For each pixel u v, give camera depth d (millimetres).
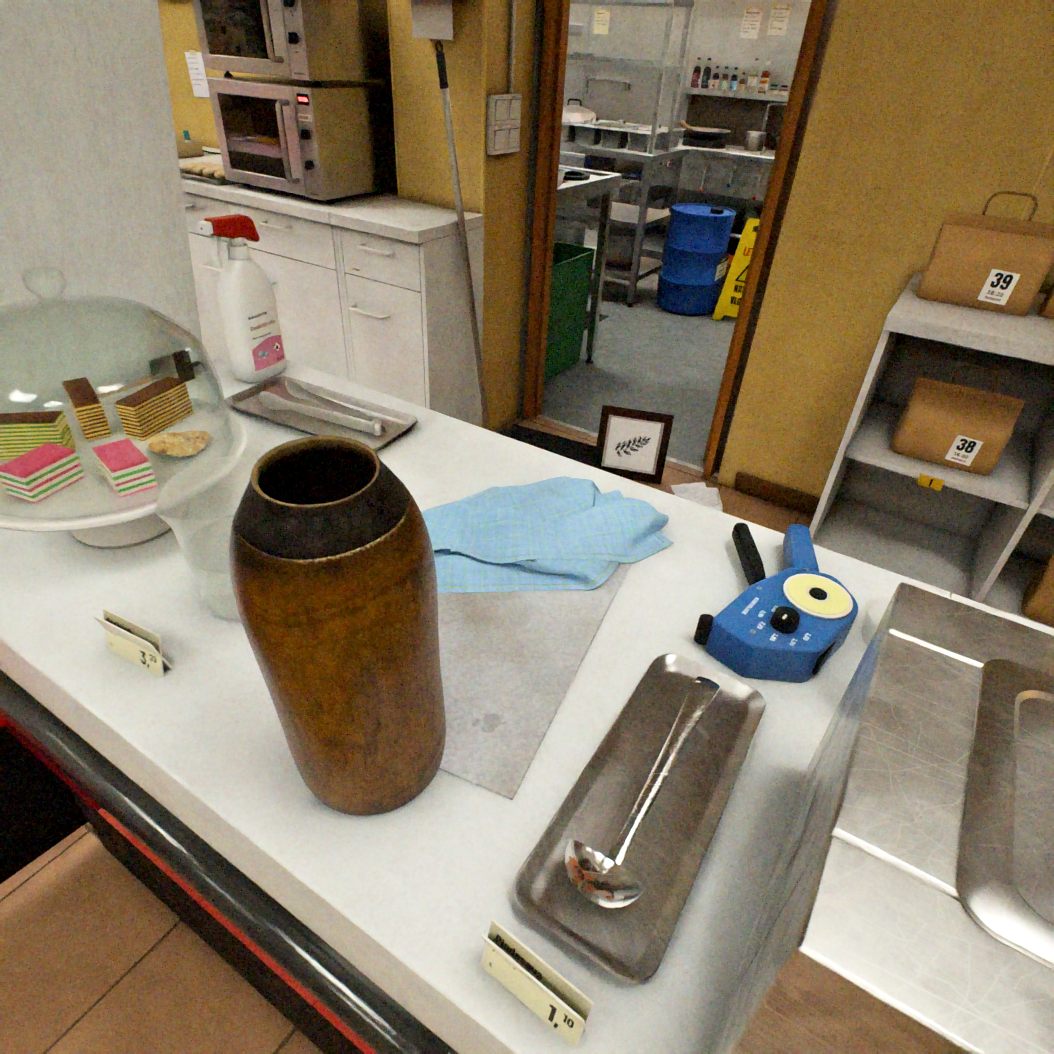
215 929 1126
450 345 2462
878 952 256
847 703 447
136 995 1185
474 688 623
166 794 739
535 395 3047
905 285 2033
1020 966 254
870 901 271
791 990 270
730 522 871
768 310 2282
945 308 1701
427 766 517
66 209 901
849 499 2426
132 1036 1136
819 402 2336
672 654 656
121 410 772
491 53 2121
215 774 542
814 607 668
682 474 2746
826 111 1935
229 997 1189
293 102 2190
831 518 2319
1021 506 1735
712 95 5630
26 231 875
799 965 260
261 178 2428
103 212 941
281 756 558
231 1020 1162
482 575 747
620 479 945
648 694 627
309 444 416
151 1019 1157
